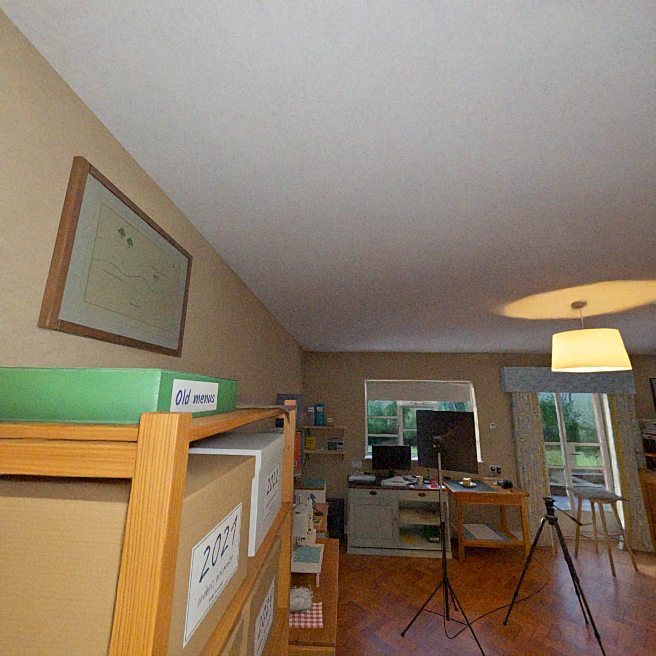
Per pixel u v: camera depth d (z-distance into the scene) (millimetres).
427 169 884
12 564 397
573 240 1268
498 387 4471
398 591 2960
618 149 802
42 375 433
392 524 3686
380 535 3674
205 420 491
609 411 4207
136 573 313
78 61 609
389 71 618
